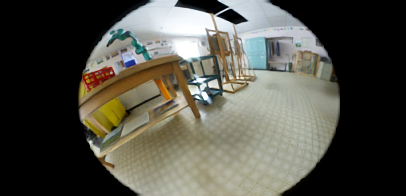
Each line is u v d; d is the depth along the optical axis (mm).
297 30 838
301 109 554
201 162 405
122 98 1328
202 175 313
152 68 417
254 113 742
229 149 466
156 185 211
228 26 1823
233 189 196
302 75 1586
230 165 353
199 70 2789
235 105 950
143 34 1097
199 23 1448
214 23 837
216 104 1064
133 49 1369
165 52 2017
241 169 310
